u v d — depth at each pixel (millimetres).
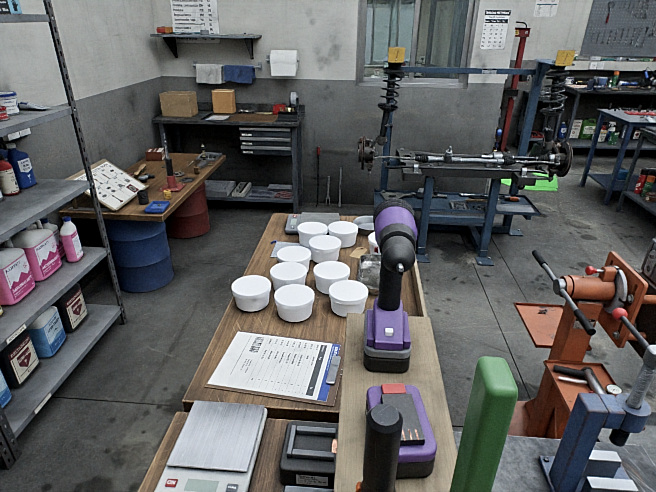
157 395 2268
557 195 4915
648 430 2104
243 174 4562
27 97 2532
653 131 4026
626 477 877
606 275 1622
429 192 3389
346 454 582
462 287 3211
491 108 4078
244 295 1335
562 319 1769
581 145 6185
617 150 6647
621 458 929
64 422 2112
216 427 947
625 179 4861
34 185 2307
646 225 4219
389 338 694
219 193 4259
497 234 4008
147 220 2755
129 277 3048
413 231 634
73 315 2507
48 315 2302
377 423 434
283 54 3842
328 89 4118
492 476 336
